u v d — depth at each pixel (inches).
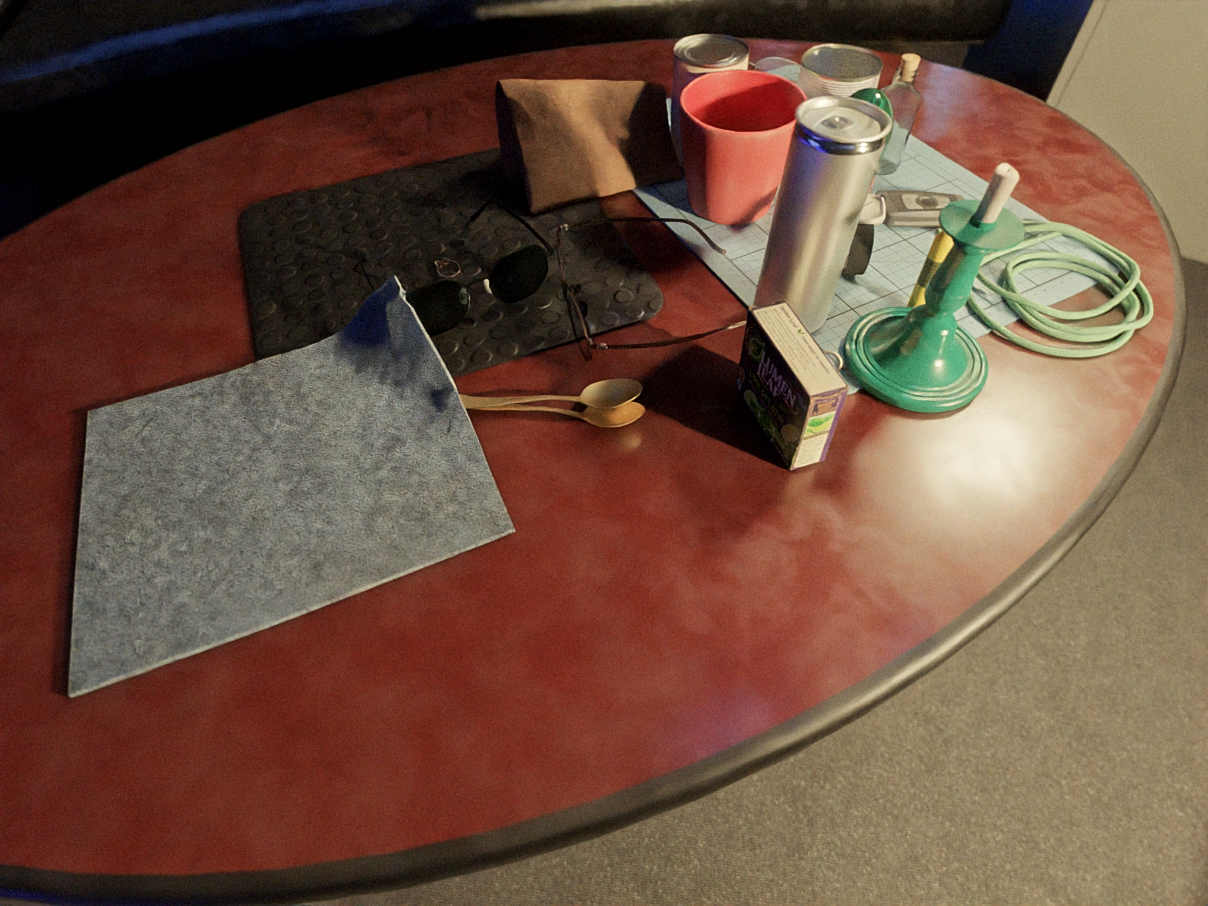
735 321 21.73
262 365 20.69
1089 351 20.23
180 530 17.28
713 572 16.35
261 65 48.77
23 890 12.78
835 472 18.04
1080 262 22.77
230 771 13.89
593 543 16.92
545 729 14.23
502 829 13.12
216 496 17.89
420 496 17.73
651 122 25.69
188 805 13.52
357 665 15.18
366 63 50.95
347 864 12.83
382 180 27.15
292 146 29.17
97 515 17.61
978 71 76.72
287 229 25.27
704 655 15.11
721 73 23.78
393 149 28.80
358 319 20.85
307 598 16.03
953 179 26.17
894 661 14.92
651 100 25.68
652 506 17.54
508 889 30.26
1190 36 46.68
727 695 14.57
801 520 17.17
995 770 32.70
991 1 52.15
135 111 46.94
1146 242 23.65
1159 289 22.14
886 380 19.41
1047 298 21.88
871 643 15.18
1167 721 33.86
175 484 18.16
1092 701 34.54
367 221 25.45
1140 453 18.31
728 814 31.85
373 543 16.90
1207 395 46.73
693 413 19.42
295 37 48.46
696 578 16.26
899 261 23.22
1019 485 17.64
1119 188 25.68
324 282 23.31
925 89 30.82
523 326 21.69
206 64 47.40
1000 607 15.71
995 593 15.83
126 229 25.71
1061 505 17.24
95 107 45.55
